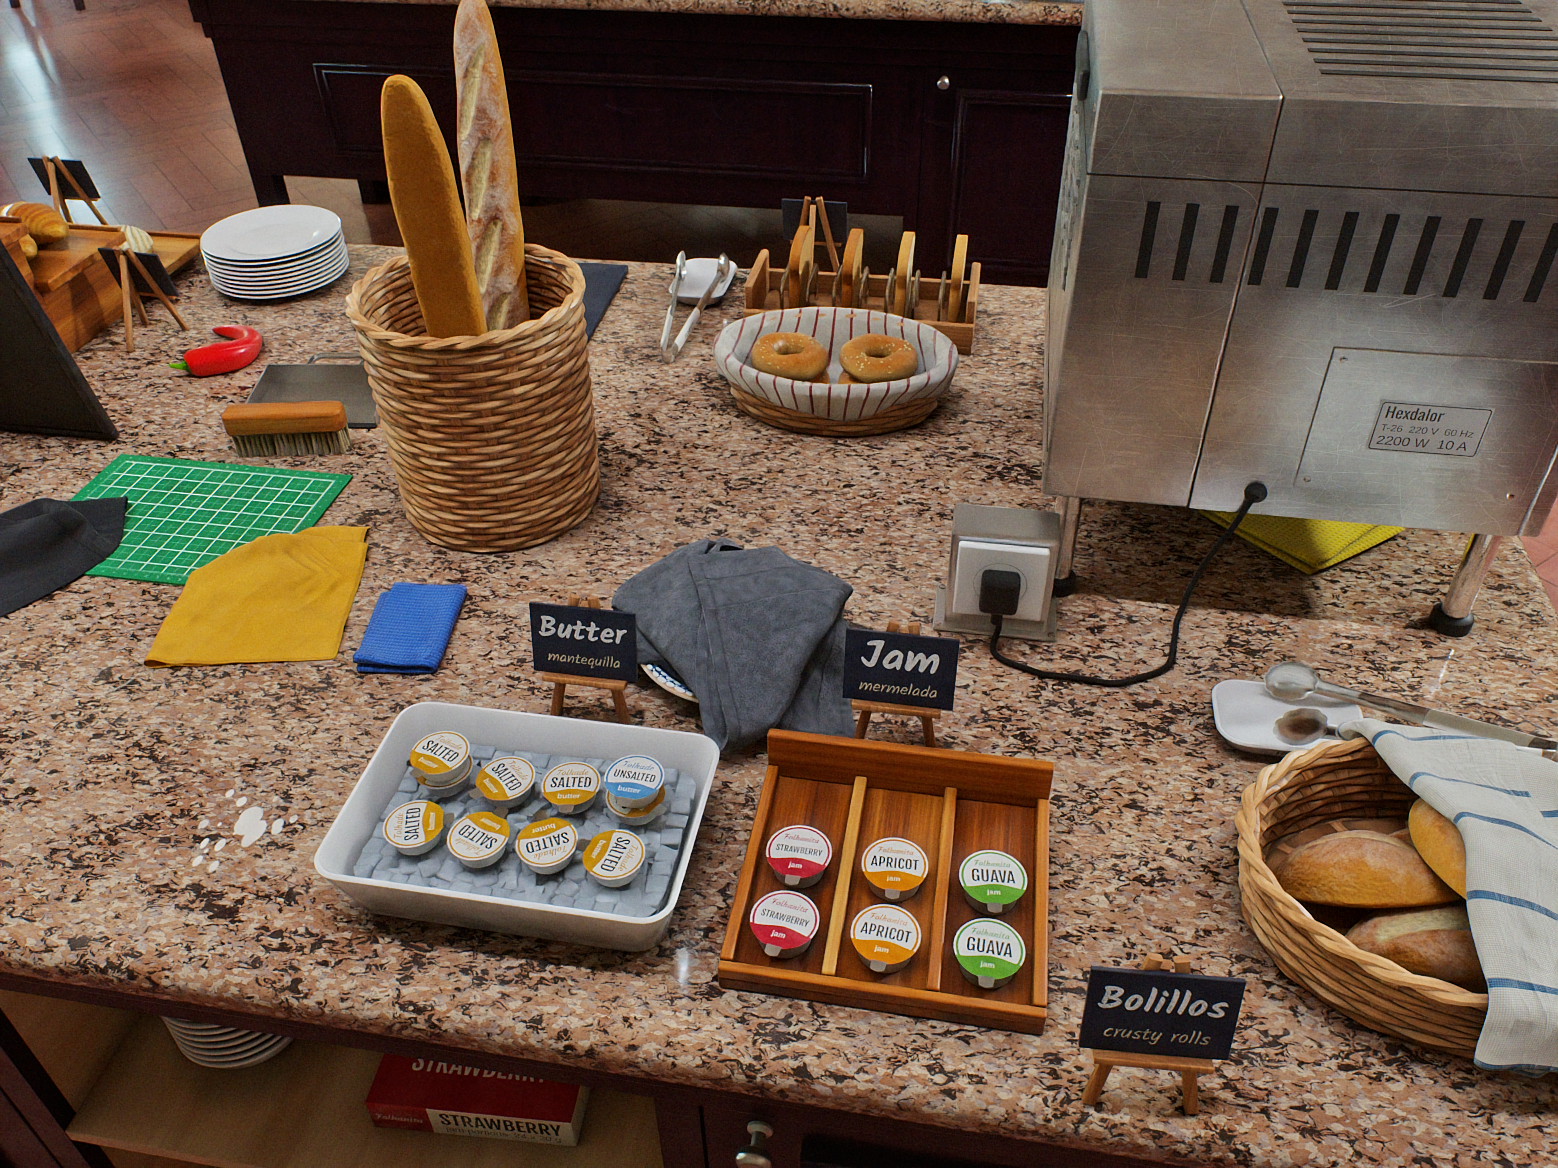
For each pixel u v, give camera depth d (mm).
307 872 989
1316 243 974
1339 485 1099
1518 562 1285
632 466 1450
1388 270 978
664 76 3423
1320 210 958
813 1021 879
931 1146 1006
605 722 1026
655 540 1335
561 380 1244
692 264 1855
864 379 1496
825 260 4094
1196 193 967
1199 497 1135
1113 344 1057
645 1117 1312
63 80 5797
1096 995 779
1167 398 1080
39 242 1675
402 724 1035
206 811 1041
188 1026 1253
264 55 3600
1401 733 962
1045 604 1179
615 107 3511
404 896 908
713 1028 876
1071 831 1012
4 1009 1205
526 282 1335
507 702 1140
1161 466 1122
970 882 932
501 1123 1272
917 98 3348
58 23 6612
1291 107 916
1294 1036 865
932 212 3535
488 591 1269
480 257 1293
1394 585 1258
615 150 3589
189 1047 1288
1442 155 918
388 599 1241
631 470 1444
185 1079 1353
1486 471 1066
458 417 1207
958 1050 860
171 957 929
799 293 1668
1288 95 913
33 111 5439
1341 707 1101
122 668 1183
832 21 3241
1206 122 933
